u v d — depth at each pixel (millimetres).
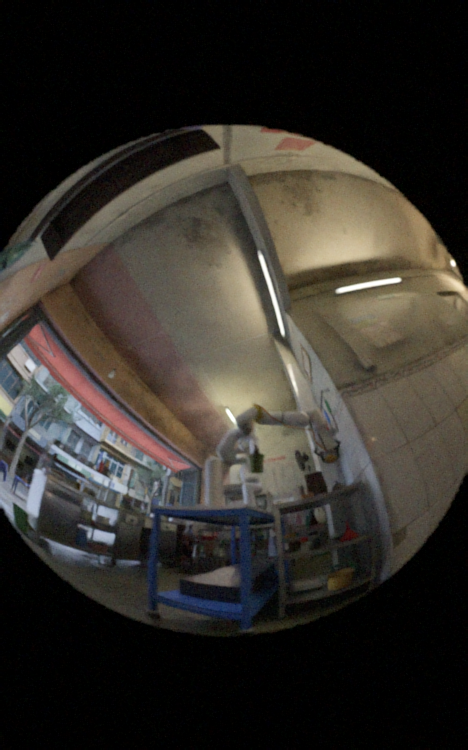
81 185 311
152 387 3655
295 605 389
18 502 1040
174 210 1576
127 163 334
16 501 987
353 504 898
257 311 2588
